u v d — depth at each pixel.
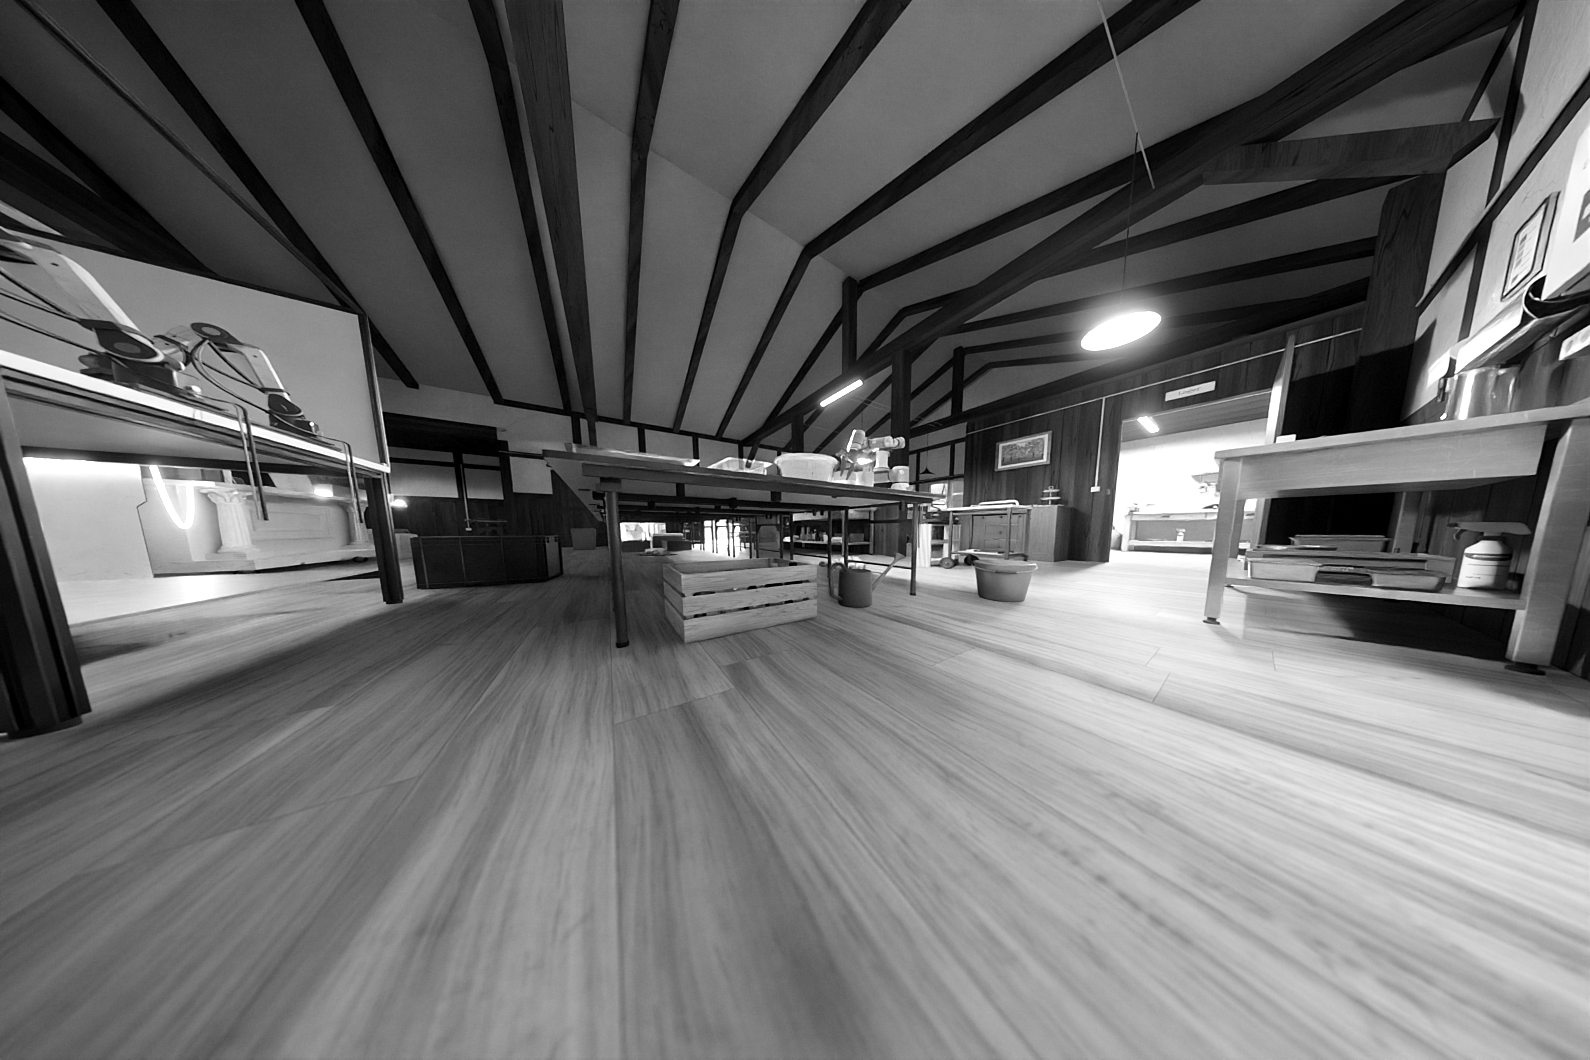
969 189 2.845
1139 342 4.908
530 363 5.070
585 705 0.637
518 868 0.330
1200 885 0.315
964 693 0.684
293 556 2.482
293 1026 0.225
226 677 0.756
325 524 3.105
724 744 0.521
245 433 0.888
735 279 4.390
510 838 0.362
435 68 2.482
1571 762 0.482
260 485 0.846
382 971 0.253
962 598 1.634
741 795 0.421
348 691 0.691
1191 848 0.351
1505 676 0.766
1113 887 0.313
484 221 3.375
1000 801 0.412
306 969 0.254
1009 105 2.082
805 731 0.555
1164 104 1.987
